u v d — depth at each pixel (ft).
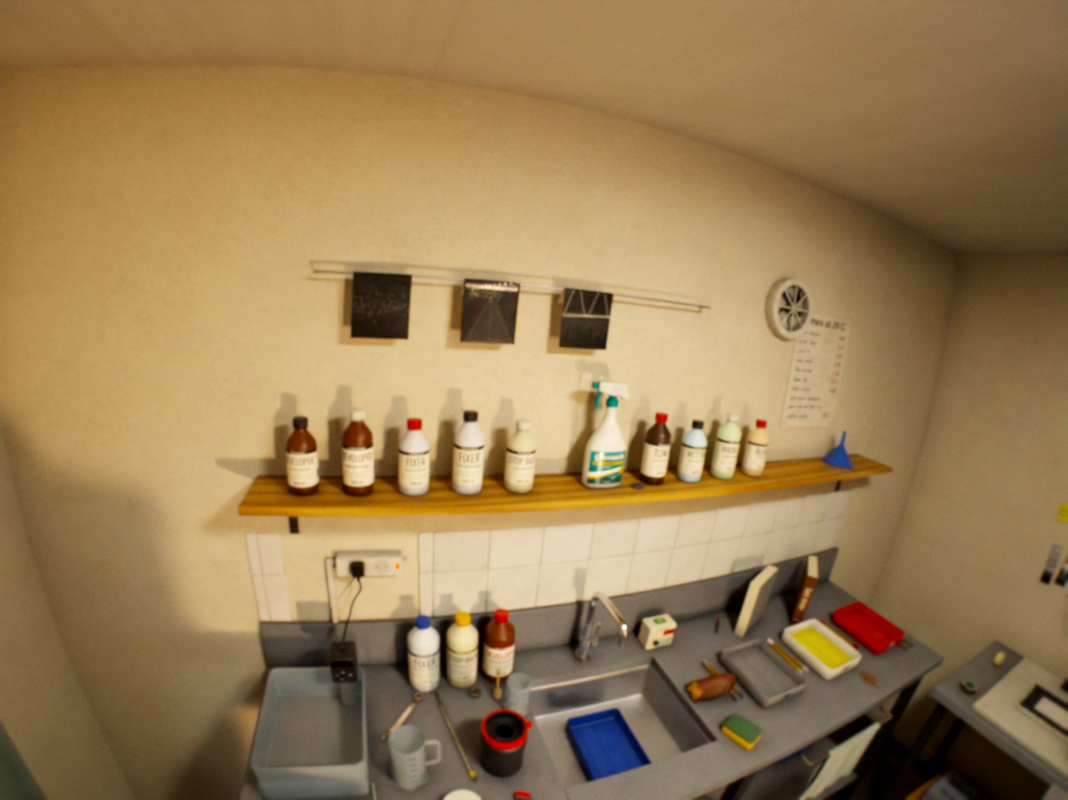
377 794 2.597
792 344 4.563
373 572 3.635
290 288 3.075
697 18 1.936
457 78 2.969
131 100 2.372
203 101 2.549
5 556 2.465
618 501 3.601
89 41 1.918
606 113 3.421
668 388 4.194
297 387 3.249
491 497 3.423
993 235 4.116
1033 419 4.370
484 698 3.670
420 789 2.695
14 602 2.489
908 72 1.878
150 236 2.662
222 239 2.841
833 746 5.027
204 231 2.785
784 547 5.287
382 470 3.589
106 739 3.285
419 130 3.072
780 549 5.269
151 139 2.496
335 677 3.096
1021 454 4.505
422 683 3.621
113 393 2.803
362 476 3.148
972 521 5.105
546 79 2.912
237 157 2.733
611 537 4.378
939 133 2.404
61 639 2.978
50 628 2.860
